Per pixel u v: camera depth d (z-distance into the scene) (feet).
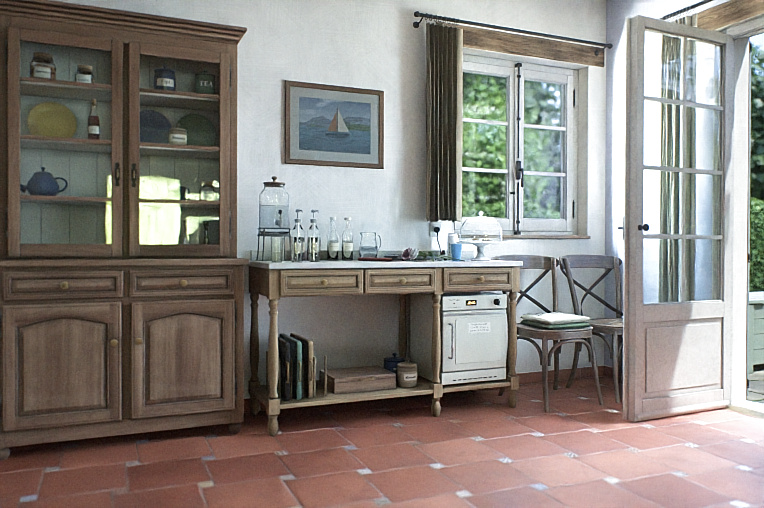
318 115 12.340
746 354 12.954
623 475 8.668
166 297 10.009
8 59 9.276
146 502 7.705
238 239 11.768
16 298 9.155
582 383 14.456
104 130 10.772
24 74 10.293
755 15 11.718
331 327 12.505
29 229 10.340
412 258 11.504
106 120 10.783
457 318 11.807
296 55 12.175
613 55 14.980
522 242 14.290
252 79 11.844
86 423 9.515
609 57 15.098
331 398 10.840
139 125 9.998
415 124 13.198
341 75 12.542
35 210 10.372
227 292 10.349
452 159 13.039
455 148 13.143
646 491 8.110
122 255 9.976
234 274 10.428
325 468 8.897
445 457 9.376
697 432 10.682
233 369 10.367
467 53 14.040
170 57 10.176
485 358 12.050
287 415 11.660
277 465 9.014
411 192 13.175
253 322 11.655
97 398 9.567
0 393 9.119
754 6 11.718
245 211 11.814
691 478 8.565
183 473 8.682
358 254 12.604
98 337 9.565
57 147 10.210
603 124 15.188
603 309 15.238
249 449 9.712
